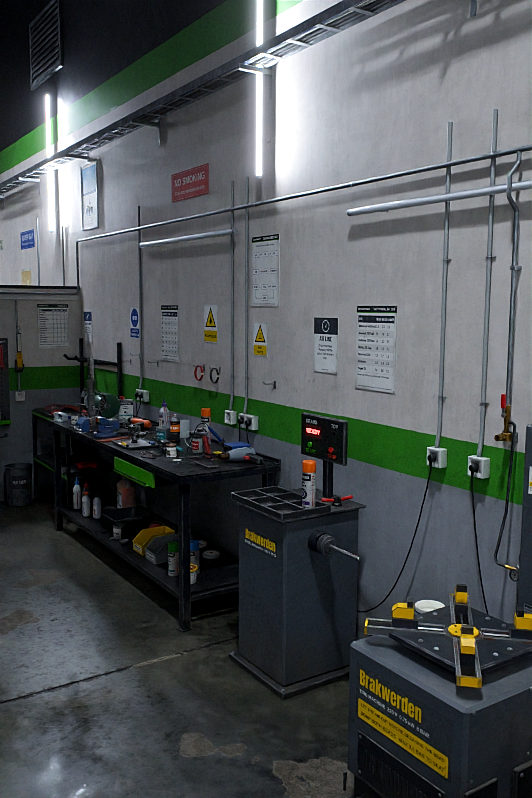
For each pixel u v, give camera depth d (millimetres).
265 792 2805
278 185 4283
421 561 3497
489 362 3091
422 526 3477
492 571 3146
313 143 3988
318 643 3602
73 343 7171
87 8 6557
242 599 3781
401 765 2402
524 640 2456
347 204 3785
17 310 6834
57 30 7171
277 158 4275
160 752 3052
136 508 5699
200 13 4909
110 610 4474
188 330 5328
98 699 3460
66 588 4818
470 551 3241
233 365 4820
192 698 3475
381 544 3727
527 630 2460
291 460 4344
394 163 3485
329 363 3981
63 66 7160
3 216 9313
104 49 6294
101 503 6139
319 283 4019
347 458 3910
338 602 3645
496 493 3103
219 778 2886
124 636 4123
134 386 6201
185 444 4975
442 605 2934
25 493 6790
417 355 3436
